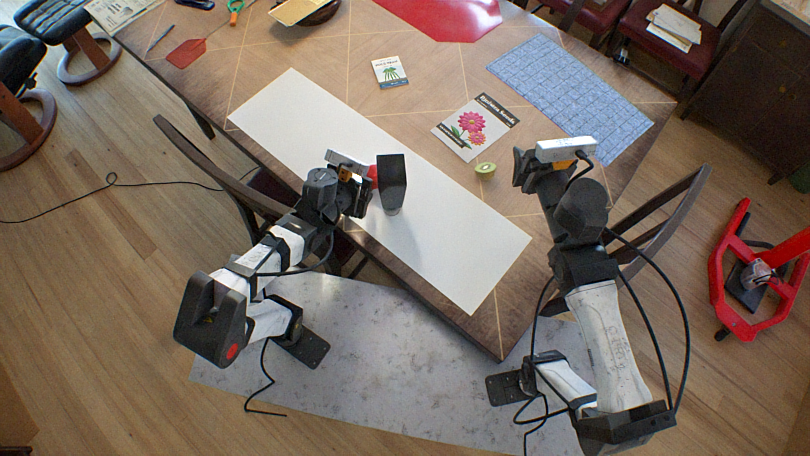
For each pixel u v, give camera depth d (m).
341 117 1.180
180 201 1.918
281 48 1.299
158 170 1.990
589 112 1.199
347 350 0.981
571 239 0.614
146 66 1.301
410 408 0.928
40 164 2.012
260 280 0.679
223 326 0.597
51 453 1.433
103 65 2.241
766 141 1.843
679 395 0.525
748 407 1.537
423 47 1.302
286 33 1.329
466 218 1.053
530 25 1.360
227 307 0.594
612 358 0.558
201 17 1.373
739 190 1.985
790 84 1.574
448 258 1.009
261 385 0.943
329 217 0.851
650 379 1.601
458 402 0.934
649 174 2.010
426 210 1.061
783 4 1.430
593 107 1.208
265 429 1.521
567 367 0.782
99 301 1.710
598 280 0.621
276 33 1.329
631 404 0.530
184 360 1.619
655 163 2.039
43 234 1.839
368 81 1.239
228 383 0.943
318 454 1.489
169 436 1.495
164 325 1.676
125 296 1.723
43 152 2.045
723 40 1.990
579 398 0.659
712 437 1.494
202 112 1.194
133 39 1.336
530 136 1.163
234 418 1.534
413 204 1.068
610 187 1.098
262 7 1.388
